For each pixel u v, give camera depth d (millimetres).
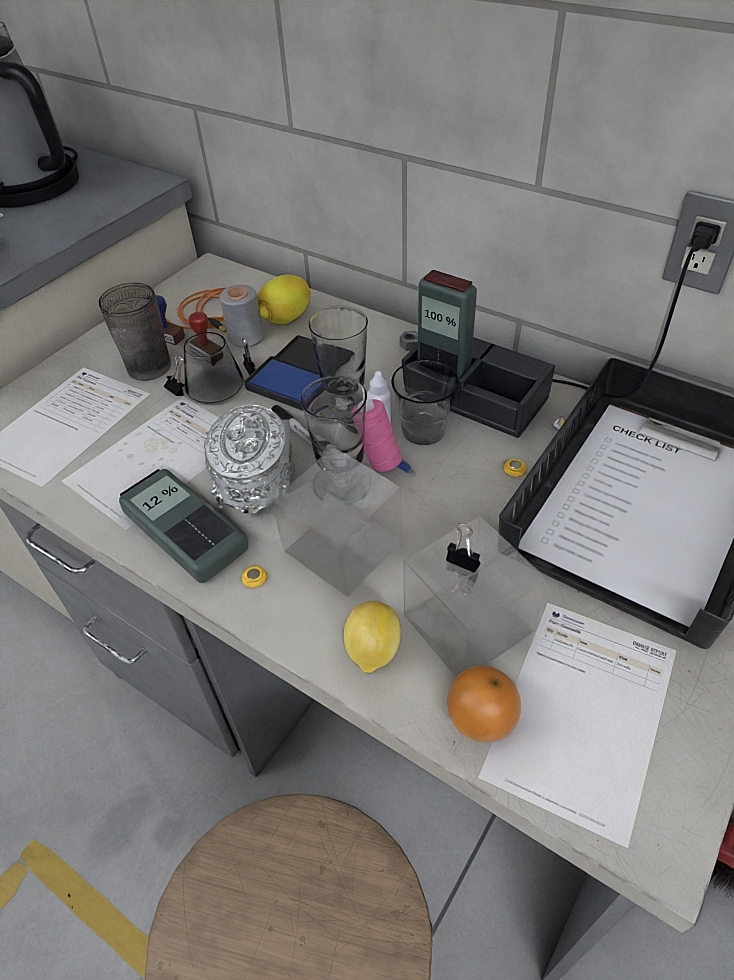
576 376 1077
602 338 1009
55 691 1579
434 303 931
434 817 1369
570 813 646
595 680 733
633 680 731
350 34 932
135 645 1207
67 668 1617
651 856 620
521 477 929
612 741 689
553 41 800
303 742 1479
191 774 1443
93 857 1344
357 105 993
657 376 963
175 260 1335
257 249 1300
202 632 1034
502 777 670
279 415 1010
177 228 1309
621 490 895
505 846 1329
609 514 870
